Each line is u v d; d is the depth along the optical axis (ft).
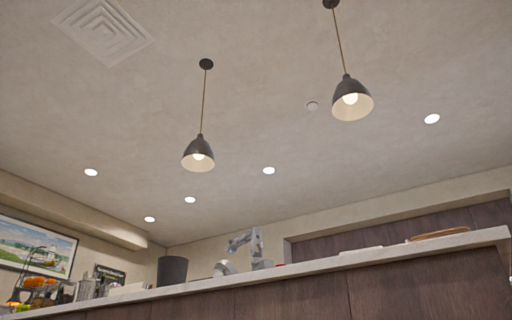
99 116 11.709
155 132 12.472
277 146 13.266
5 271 14.388
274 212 18.244
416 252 3.818
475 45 9.395
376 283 4.018
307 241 18.668
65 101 11.081
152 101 11.125
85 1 8.206
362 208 16.914
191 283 5.232
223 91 10.784
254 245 5.616
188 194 16.471
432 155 13.880
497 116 11.896
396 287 3.891
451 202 15.114
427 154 13.816
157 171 14.708
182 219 18.897
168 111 11.535
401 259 4.001
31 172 14.689
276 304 4.537
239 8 8.421
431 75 10.291
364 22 8.771
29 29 8.857
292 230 18.384
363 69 10.078
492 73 10.247
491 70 10.149
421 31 9.006
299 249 18.707
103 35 8.978
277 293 4.596
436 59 9.786
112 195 16.496
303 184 15.762
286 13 8.545
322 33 9.038
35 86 10.521
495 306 3.372
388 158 14.033
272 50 9.486
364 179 15.438
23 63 9.776
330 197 16.869
